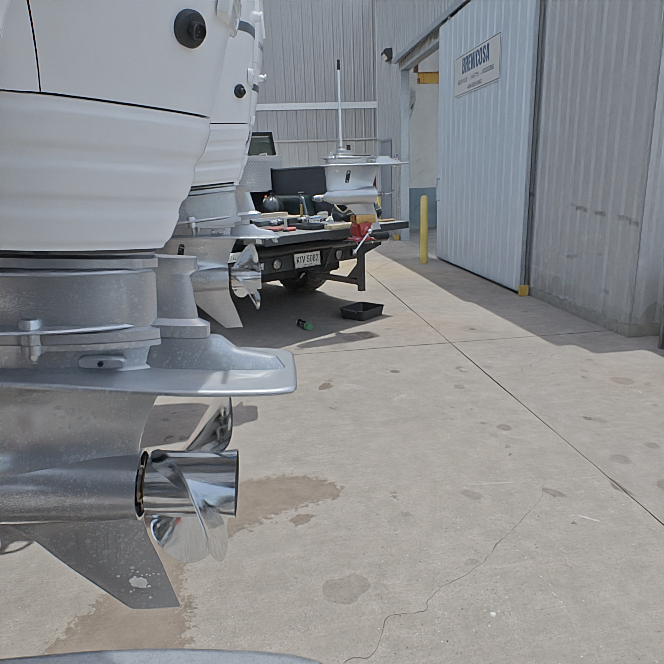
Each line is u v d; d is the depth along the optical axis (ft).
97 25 2.201
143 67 2.399
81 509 3.100
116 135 2.453
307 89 40.646
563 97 16.503
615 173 14.327
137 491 3.287
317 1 39.189
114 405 3.151
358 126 41.816
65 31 2.153
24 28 2.083
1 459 3.064
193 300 3.057
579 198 15.970
